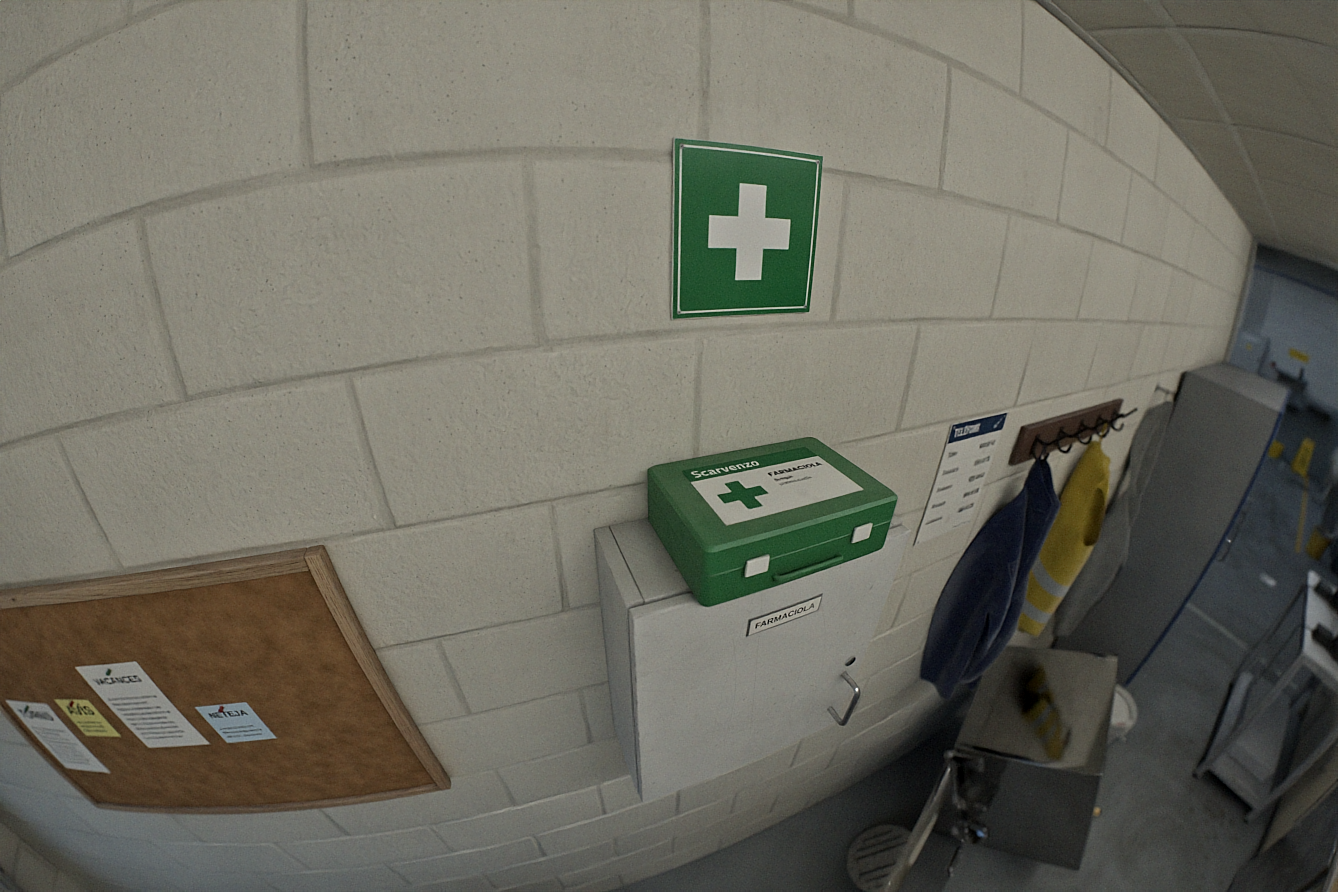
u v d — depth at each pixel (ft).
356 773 2.130
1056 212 2.311
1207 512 4.472
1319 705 3.242
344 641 1.760
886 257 1.987
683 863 4.781
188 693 1.546
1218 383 4.179
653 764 2.108
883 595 2.166
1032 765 3.495
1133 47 1.649
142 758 1.550
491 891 3.544
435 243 1.347
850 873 4.460
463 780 2.534
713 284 1.735
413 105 1.142
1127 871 3.443
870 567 1.997
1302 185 1.929
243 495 1.408
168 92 0.805
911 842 3.479
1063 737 3.526
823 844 4.933
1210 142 2.388
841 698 2.563
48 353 0.895
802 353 2.043
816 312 1.977
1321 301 10.699
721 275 1.730
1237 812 3.249
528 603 2.089
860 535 1.720
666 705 1.890
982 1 1.546
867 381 2.266
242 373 1.258
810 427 2.252
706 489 1.794
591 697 2.560
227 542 1.443
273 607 1.571
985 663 3.734
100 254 0.892
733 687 2.018
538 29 1.162
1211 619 7.023
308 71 0.976
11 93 0.449
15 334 0.795
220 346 1.195
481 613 2.018
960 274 2.206
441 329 1.468
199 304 1.116
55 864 1.471
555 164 1.373
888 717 4.762
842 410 2.285
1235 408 3.975
